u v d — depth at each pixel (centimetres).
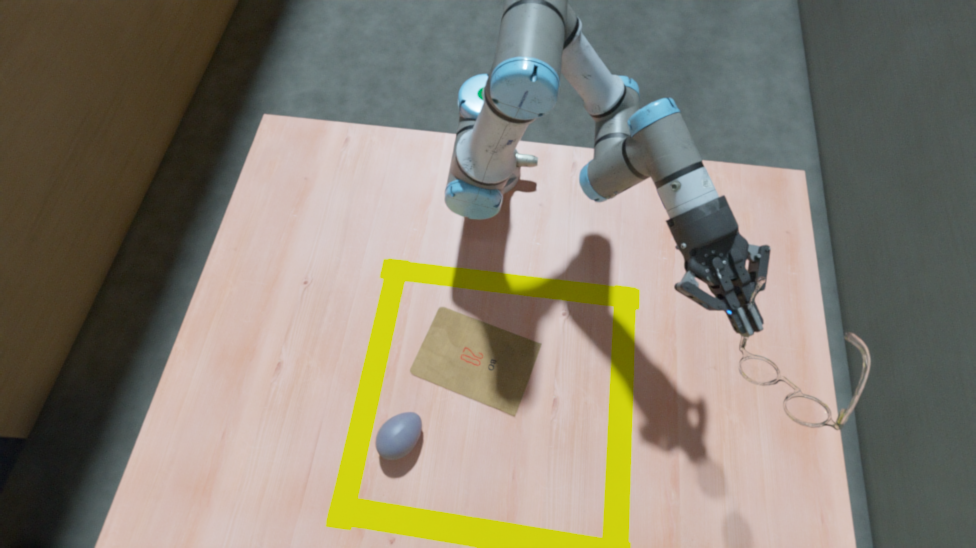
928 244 135.8
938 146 136.7
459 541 69.6
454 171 70.6
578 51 59.8
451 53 215.1
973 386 117.4
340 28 221.0
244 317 82.5
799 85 207.9
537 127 199.6
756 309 59.1
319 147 95.9
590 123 200.3
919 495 128.3
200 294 84.1
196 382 78.3
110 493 147.2
